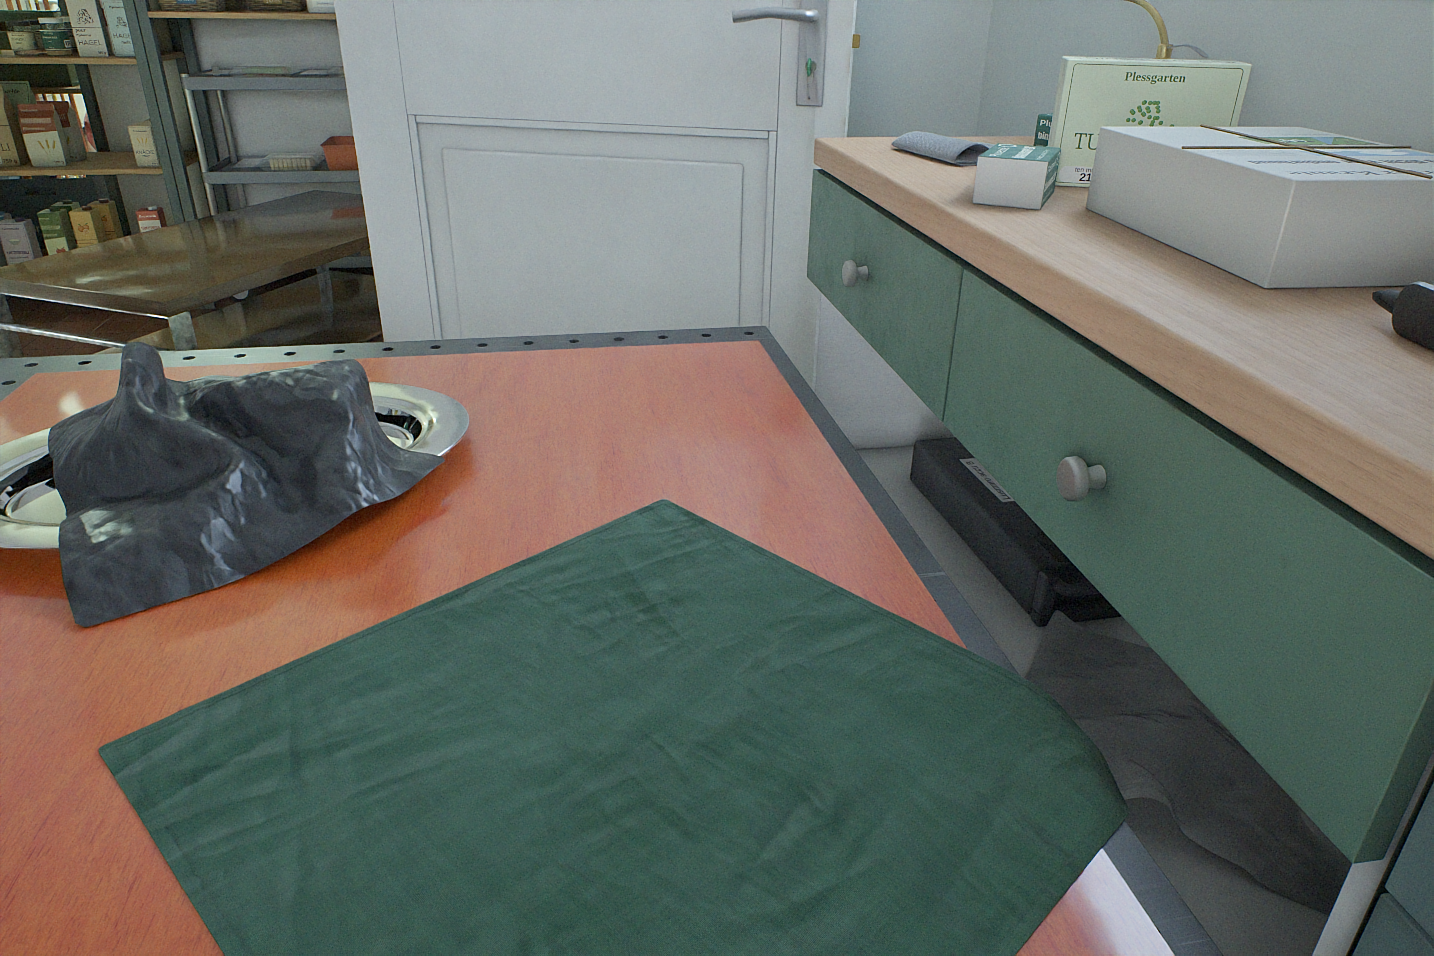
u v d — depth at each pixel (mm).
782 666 575
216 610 619
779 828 464
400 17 1611
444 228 1769
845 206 1228
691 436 871
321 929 410
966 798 483
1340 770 480
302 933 409
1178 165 776
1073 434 712
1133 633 1125
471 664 572
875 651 589
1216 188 730
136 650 581
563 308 1782
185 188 3370
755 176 1607
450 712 534
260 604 626
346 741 512
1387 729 451
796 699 548
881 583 660
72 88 3553
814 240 1383
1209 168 737
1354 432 461
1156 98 982
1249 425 529
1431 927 439
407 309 1851
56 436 777
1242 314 626
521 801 477
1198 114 980
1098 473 673
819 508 754
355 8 1620
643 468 812
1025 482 791
